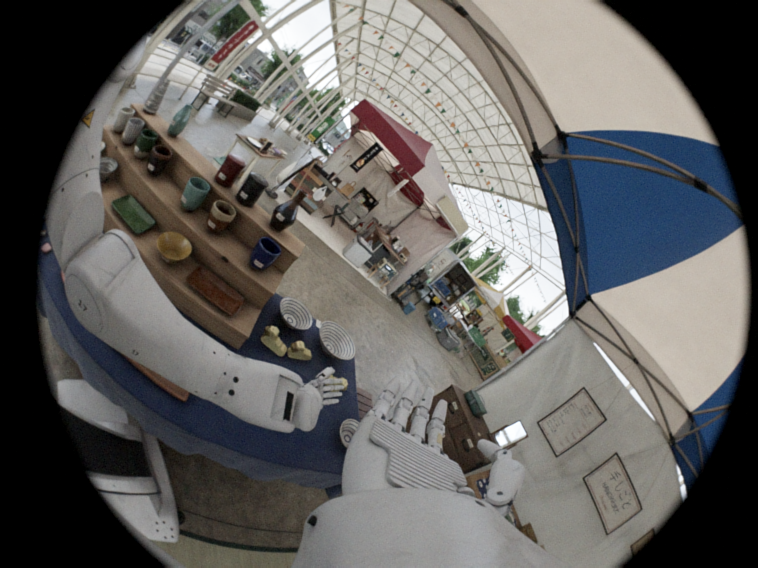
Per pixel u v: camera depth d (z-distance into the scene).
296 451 0.414
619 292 1.057
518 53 0.421
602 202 0.757
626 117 0.290
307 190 3.629
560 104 0.524
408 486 0.067
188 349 0.155
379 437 0.099
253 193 0.492
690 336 0.354
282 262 0.601
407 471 0.079
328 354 0.759
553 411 1.137
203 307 0.386
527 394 1.432
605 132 0.448
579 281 1.285
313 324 0.856
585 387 1.100
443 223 4.944
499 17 0.276
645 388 0.676
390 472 0.072
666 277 0.572
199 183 0.382
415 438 0.138
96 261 0.054
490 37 0.371
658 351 0.666
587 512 0.445
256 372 0.235
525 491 0.912
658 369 0.641
